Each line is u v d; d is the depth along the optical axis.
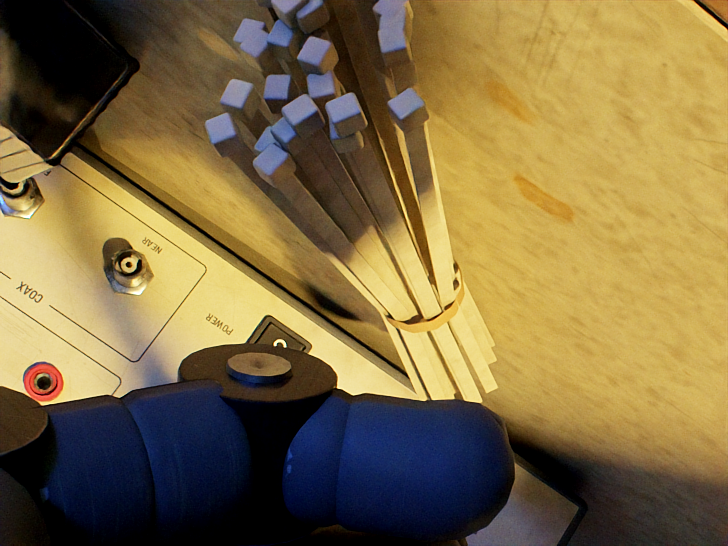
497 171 0.241
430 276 0.290
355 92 0.228
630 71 0.187
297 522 0.089
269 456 0.085
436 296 0.298
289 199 0.204
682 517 0.379
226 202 0.355
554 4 0.182
